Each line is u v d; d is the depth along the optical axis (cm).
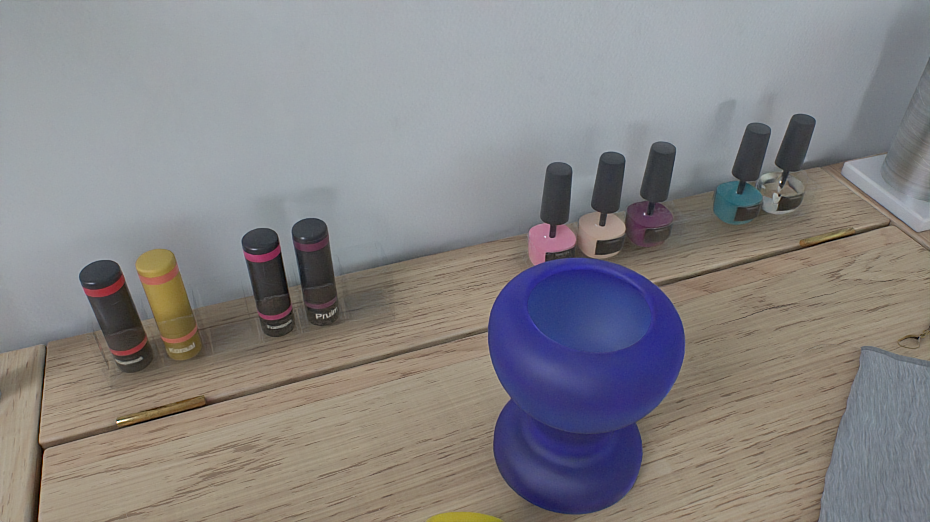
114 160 38.7
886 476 35.8
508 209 50.8
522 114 46.3
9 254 39.8
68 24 34.0
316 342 42.7
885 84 56.9
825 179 56.6
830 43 52.1
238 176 41.8
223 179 41.6
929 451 37.0
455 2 40.1
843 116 57.4
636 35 45.7
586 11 43.4
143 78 36.7
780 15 48.9
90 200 39.6
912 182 52.2
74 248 40.9
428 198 47.7
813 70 53.1
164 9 35.0
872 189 54.3
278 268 39.6
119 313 37.6
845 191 55.3
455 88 43.4
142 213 41.1
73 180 38.5
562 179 43.0
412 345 42.7
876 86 56.6
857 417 37.7
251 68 38.3
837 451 36.2
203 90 38.1
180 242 43.1
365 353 42.1
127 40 35.3
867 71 55.2
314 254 39.6
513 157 48.1
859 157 61.3
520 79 44.6
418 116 43.7
